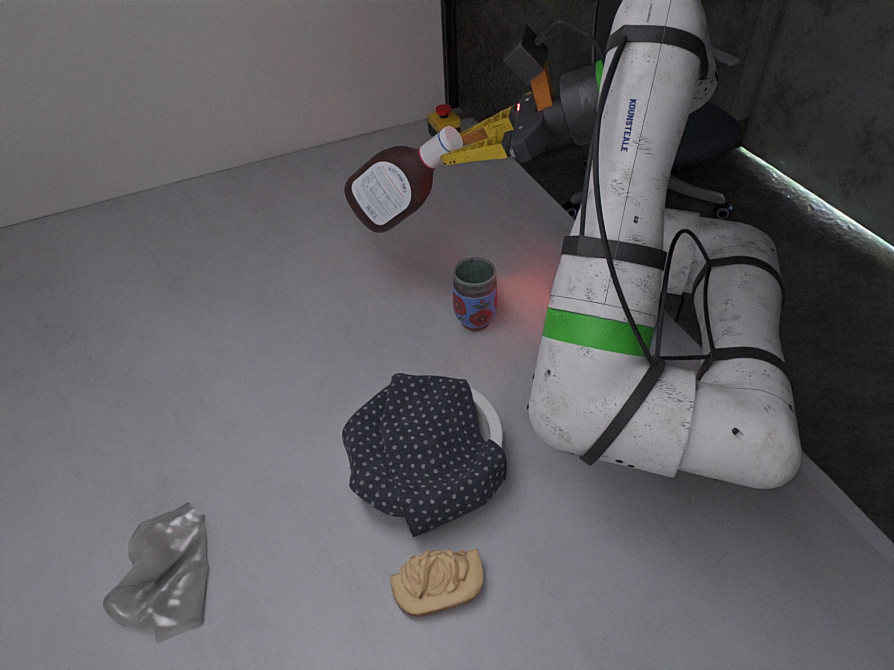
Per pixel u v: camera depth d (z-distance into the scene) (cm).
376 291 127.8
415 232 140.8
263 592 86.2
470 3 247.2
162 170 157.0
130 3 131.0
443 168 158.6
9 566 90.4
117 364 117.2
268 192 155.0
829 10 243.7
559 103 87.4
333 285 129.7
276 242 140.7
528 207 145.3
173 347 119.6
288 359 116.0
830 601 81.5
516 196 148.5
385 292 127.4
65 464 102.3
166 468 100.9
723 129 238.0
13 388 114.3
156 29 136.1
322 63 155.4
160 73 142.2
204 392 111.5
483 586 85.3
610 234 68.0
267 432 104.8
